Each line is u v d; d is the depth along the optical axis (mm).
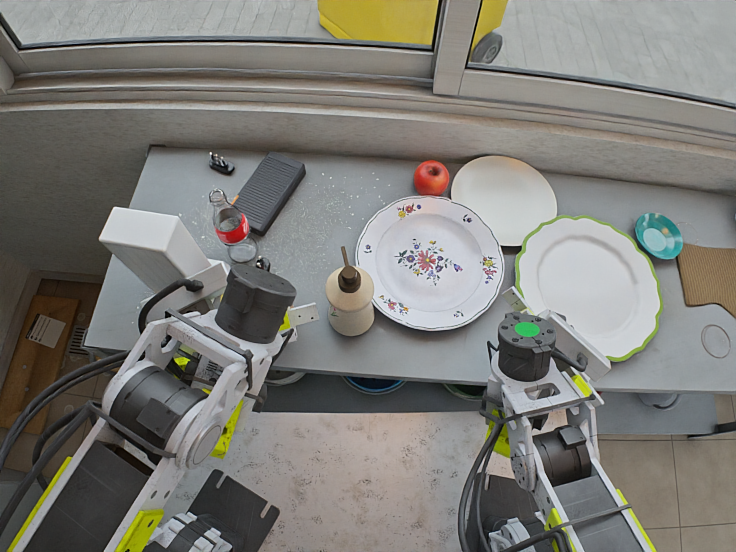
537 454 413
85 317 1597
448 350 697
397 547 643
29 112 797
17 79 793
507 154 841
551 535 352
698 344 705
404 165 847
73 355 1531
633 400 1366
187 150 857
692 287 744
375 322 715
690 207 825
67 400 1465
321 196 814
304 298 730
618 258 762
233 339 356
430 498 674
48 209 1160
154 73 786
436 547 643
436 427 720
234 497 659
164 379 309
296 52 742
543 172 849
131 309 716
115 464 279
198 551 482
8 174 1004
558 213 809
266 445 703
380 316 719
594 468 404
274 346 379
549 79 710
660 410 1352
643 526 1323
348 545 643
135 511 265
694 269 760
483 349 699
